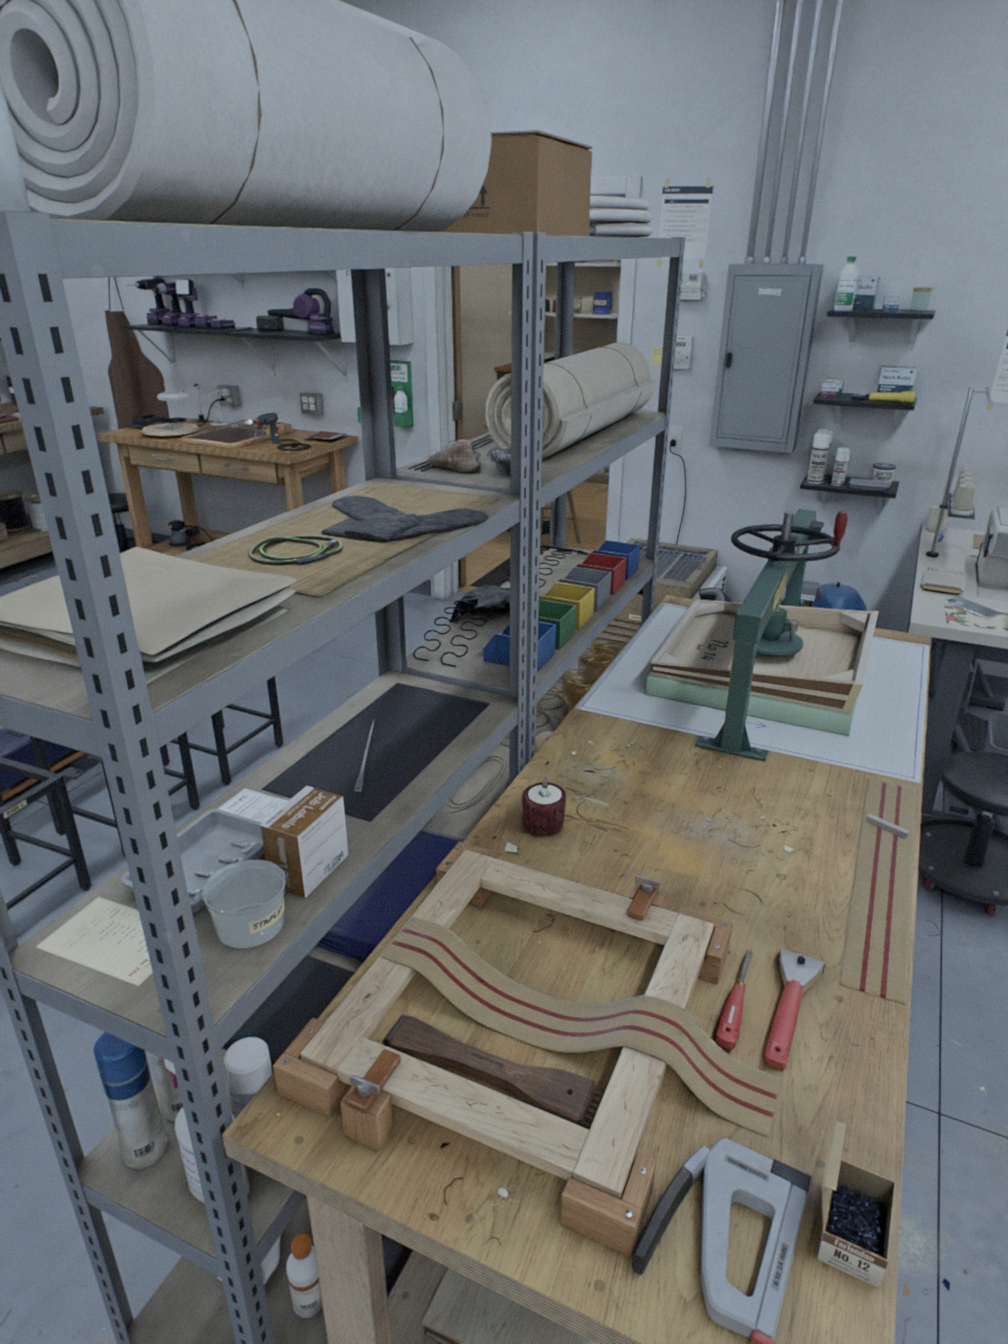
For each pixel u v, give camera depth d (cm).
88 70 79.9
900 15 315.5
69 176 86.2
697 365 391.3
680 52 347.4
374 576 123.0
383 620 189.6
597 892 136.2
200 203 92.0
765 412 377.1
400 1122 107.2
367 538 136.4
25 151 86.2
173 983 98.5
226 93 85.9
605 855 153.9
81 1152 137.2
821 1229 96.1
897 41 318.6
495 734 171.6
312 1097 107.3
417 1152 103.7
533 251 147.6
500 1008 122.6
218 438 459.4
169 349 511.9
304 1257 151.3
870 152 334.5
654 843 157.1
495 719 174.9
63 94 81.7
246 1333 128.9
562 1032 118.6
